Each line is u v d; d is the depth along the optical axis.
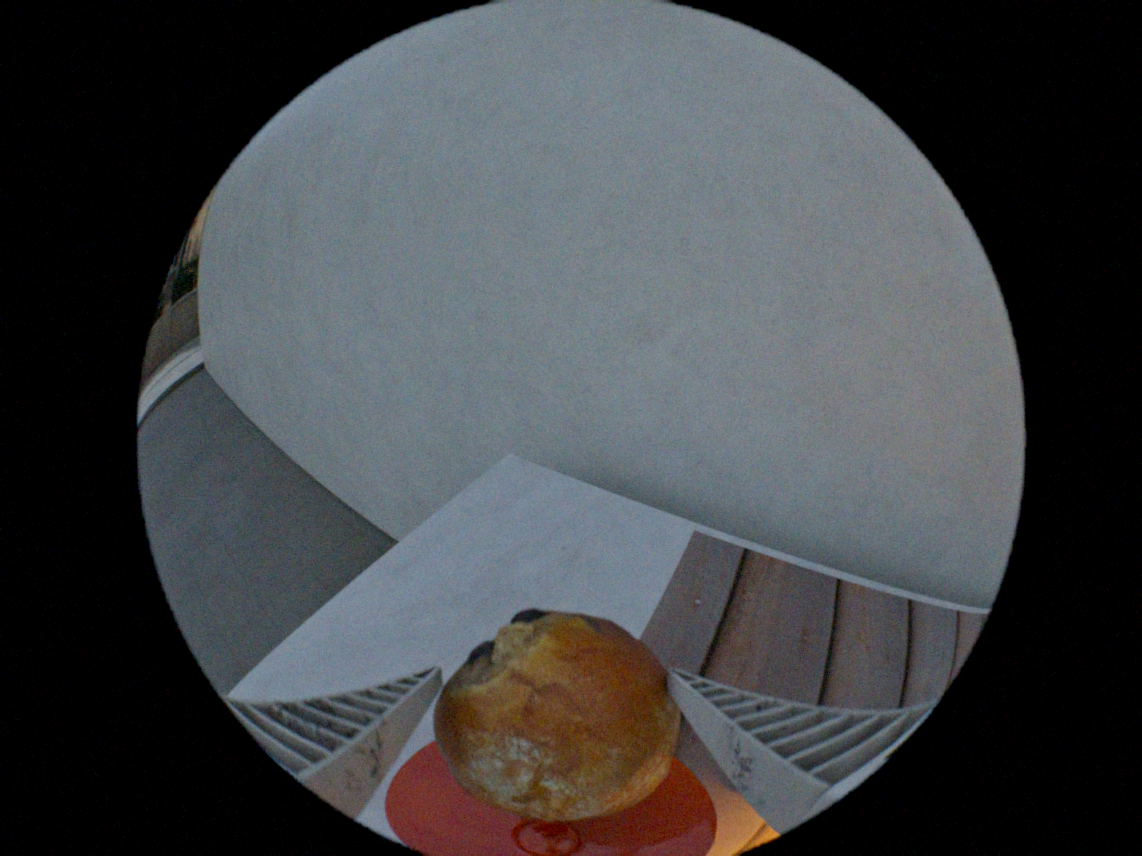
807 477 0.744
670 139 0.584
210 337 2.785
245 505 1.776
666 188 0.636
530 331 0.915
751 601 0.577
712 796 0.311
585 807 0.097
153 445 2.013
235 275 1.798
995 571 0.491
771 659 0.484
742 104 0.484
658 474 0.918
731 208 0.601
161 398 2.754
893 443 0.620
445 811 0.149
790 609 0.558
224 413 2.598
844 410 0.653
